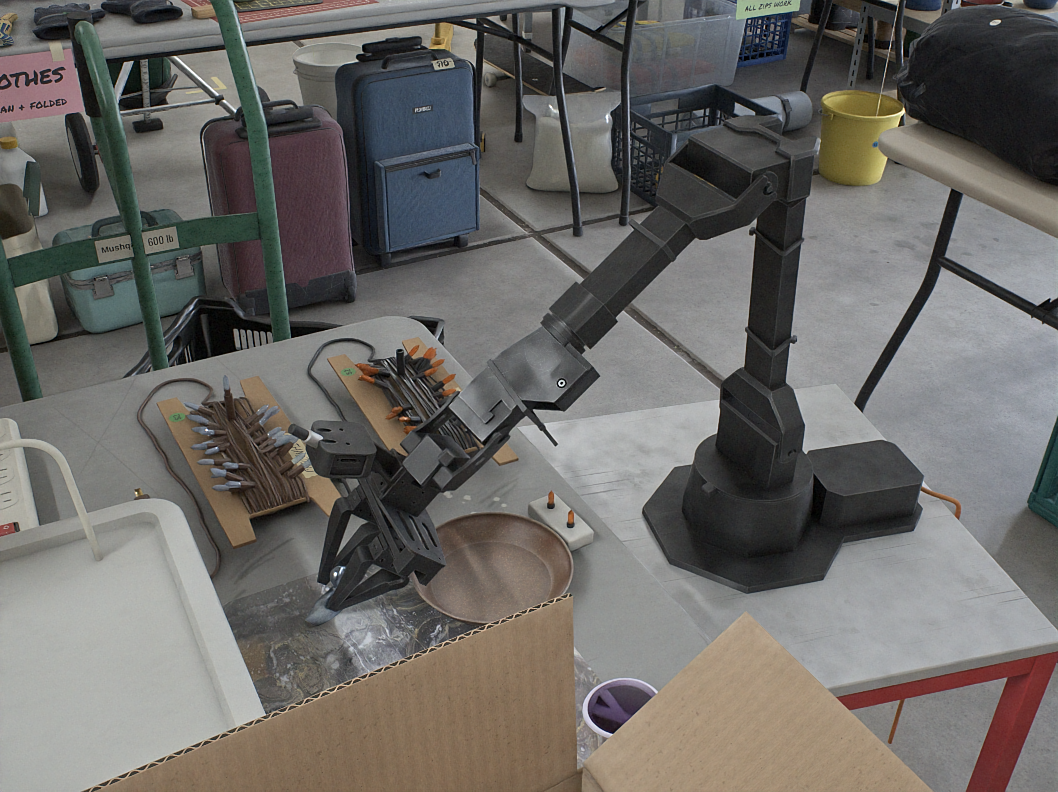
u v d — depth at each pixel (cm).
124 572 85.4
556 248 329.2
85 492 112.1
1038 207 178.6
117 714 74.1
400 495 94.1
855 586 113.0
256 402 122.0
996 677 108.0
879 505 118.8
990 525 225.9
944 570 115.2
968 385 269.7
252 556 104.7
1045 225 176.9
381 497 93.4
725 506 113.0
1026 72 181.5
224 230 145.2
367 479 95.6
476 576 102.3
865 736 54.9
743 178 90.9
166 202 349.4
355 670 93.1
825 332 289.7
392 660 94.1
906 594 112.1
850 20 501.1
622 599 100.9
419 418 117.6
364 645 95.5
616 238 334.2
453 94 299.4
